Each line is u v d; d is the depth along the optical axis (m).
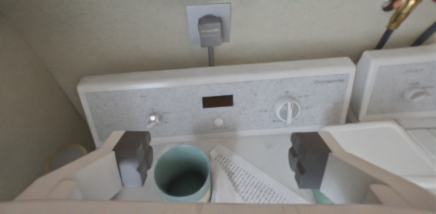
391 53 0.595
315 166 0.086
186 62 0.727
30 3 0.561
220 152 0.605
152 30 0.637
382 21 0.667
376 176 0.069
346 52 0.743
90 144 0.936
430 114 0.658
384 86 0.612
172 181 0.552
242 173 0.566
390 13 0.650
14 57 0.588
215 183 0.526
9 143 0.555
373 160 0.424
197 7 0.594
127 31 0.634
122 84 0.555
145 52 0.689
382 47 0.671
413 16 0.666
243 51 0.712
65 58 0.684
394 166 0.415
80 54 0.678
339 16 0.645
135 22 0.616
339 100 0.602
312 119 0.623
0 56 0.555
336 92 0.591
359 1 0.615
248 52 0.716
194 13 0.605
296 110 0.580
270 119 0.616
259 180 0.553
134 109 0.582
